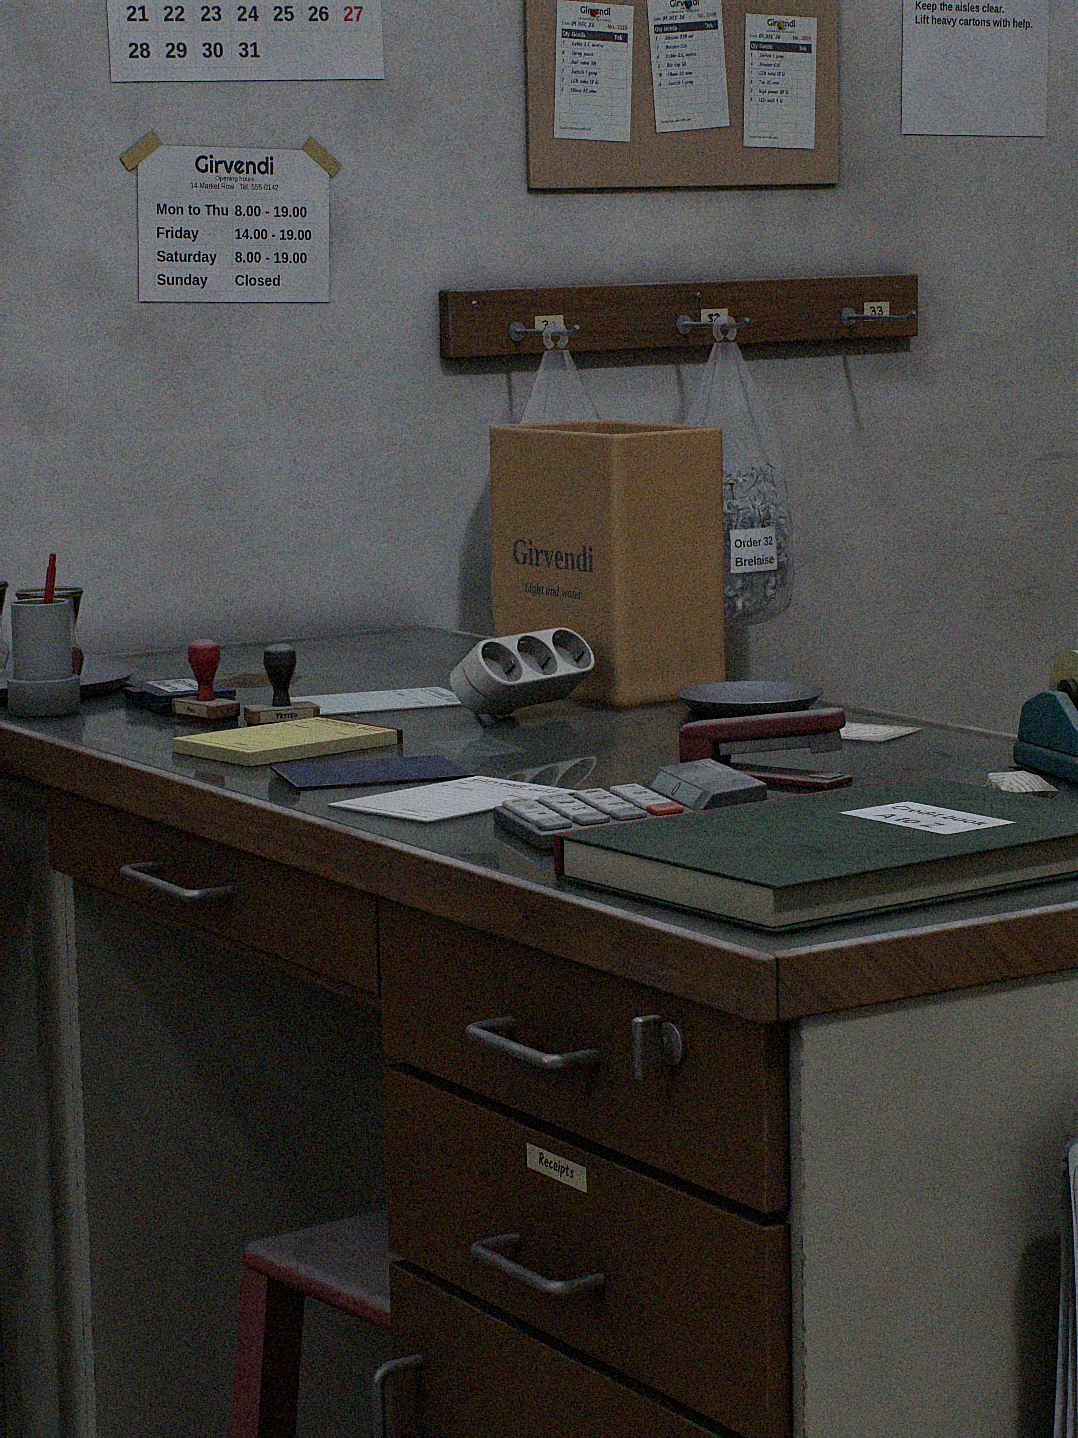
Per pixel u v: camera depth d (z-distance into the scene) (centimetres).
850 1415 188.6
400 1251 223.1
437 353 334.2
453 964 212.8
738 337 351.2
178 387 319.3
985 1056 190.8
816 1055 184.1
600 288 341.2
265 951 236.5
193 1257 280.0
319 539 329.6
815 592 363.5
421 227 331.5
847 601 366.1
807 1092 184.1
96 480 315.8
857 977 184.5
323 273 326.1
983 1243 192.4
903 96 361.6
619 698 273.9
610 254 343.9
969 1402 193.3
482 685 263.5
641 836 201.5
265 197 321.7
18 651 276.2
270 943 235.5
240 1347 266.1
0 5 305.0
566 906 197.7
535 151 336.6
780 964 181.5
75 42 309.4
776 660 361.8
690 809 217.1
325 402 328.1
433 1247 219.0
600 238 343.0
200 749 253.1
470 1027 204.5
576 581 277.0
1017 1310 194.5
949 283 368.3
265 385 324.3
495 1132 210.3
